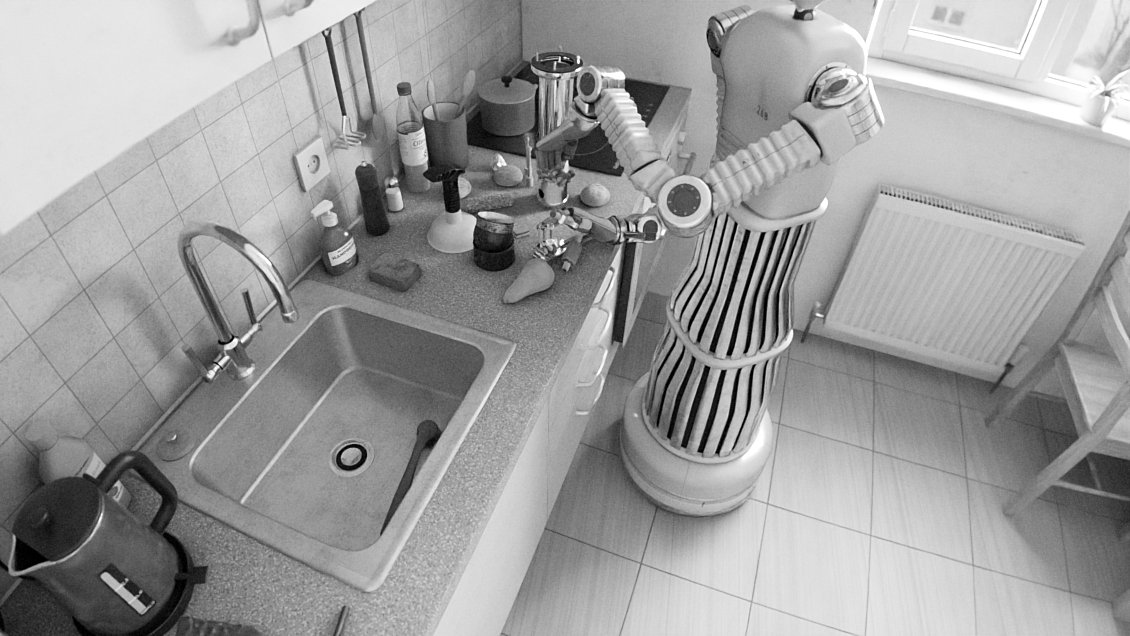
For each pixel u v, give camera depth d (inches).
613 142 43.77
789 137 39.07
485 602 49.89
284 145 46.21
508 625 65.75
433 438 47.88
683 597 67.97
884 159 75.63
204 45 22.99
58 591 26.52
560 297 50.47
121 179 33.85
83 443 32.57
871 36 70.31
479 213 52.00
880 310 85.52
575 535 73.31
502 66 79.64
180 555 33.68
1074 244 68.62
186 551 33.70
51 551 25.33
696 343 60.58
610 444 82.54
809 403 87.60
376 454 47.39
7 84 16.36
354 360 53.24
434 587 33.53
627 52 79.35
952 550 71.07
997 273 75.05
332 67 46.55
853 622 65.43
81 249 32.50
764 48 42.85
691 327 59.91
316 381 50.17
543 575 69.80
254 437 44.47
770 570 70.12
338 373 52.79
